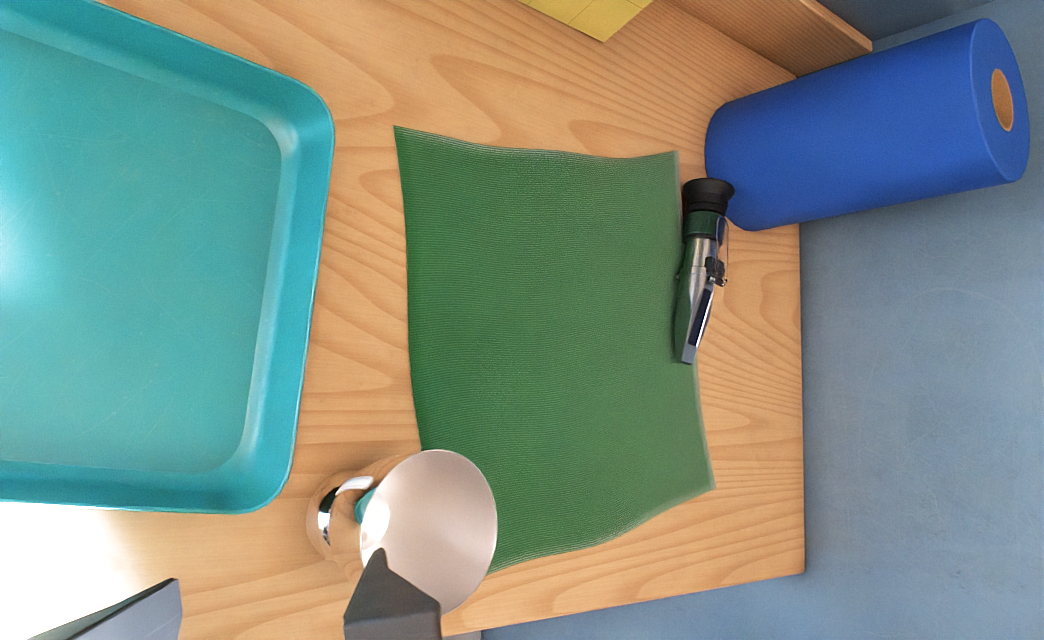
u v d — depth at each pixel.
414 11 0.504
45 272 0.354
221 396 0.401
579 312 0.577
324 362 0.442
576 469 0.561
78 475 0.354
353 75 0.470
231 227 0.412
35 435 0.346
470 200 0.518
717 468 0.670
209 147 0.408
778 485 0.728
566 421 0.559
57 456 0.351
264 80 0.409
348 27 0.471
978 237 0.666
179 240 0.394
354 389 0.453
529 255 0.549
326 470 0.438
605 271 0.599
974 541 0.641
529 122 0.561
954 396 0.666
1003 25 0.667
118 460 0.367
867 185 0.611
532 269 0.550
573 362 0.569
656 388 0.626
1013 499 0.622
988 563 0.630
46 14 0.353
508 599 0.513
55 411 0.352
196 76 0.401
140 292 0.380
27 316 0.348
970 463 0.650
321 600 0.429
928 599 0.662
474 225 0.519
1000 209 0.655
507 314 0.532
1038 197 0.633
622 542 0.587
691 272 0.629
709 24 0.714
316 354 0.440
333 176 0.456
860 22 0.723
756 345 0.724
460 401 0.499
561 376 0.560
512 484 0.521
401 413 0.472
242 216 0.417
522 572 0.522
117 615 0.208
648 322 0.626
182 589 0.383
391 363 0.470
